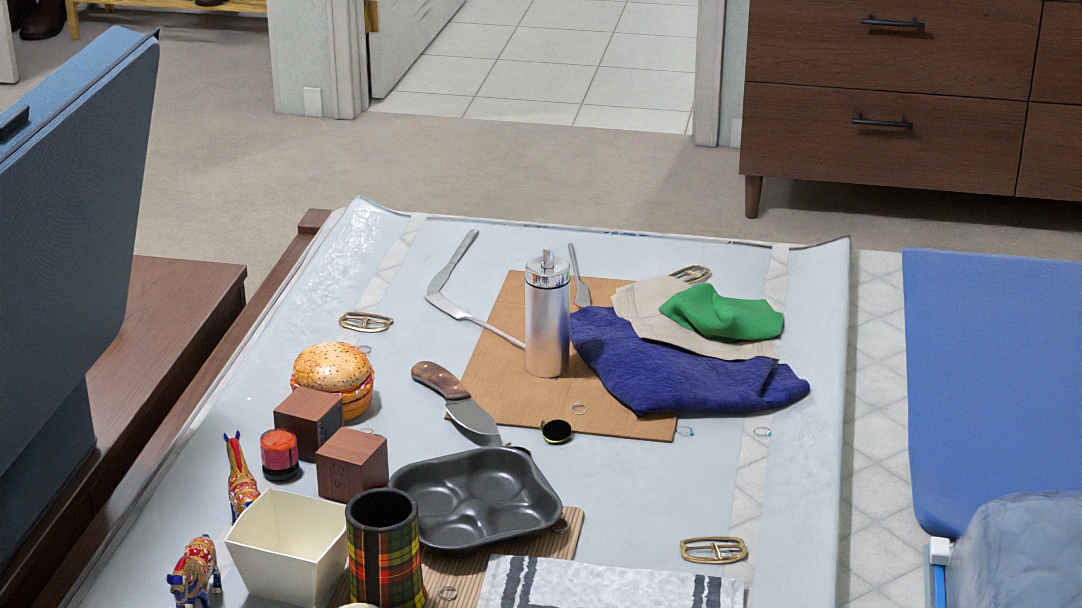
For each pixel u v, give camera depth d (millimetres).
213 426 2076
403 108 4442
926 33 3500
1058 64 3479
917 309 2346
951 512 1898
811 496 1945
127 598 1771
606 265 2476
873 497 1943
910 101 3580
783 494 1949
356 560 1705
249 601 1768
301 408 1994
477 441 2048
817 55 3569
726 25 4063
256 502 1792
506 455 1965
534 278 2106
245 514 1774
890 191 3974
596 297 2372
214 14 5143
